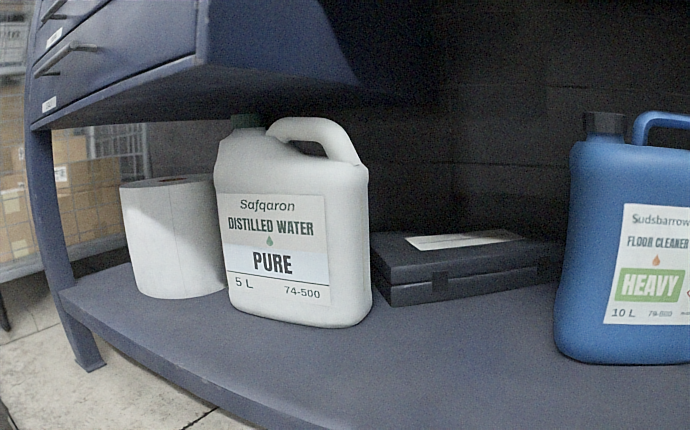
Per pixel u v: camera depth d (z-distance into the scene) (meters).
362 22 0.459
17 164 1.074
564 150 0.754
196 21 0.261
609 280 0.323
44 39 0.437
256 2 0.295
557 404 0.296
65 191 0.926
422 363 0.399
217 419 0.529
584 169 0.331
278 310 0.501
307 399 0.339
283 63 0.340
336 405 0.330
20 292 0.968
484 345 0.425
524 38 0.730
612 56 0.647
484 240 0.638
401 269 0.531
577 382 0.324
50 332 0.743
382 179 0.969
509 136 0.804
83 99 0.369
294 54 0.352
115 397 0.545
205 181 0.579
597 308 0.334
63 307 0.577
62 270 0.583
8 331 0.700
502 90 0.786
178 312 0.529
